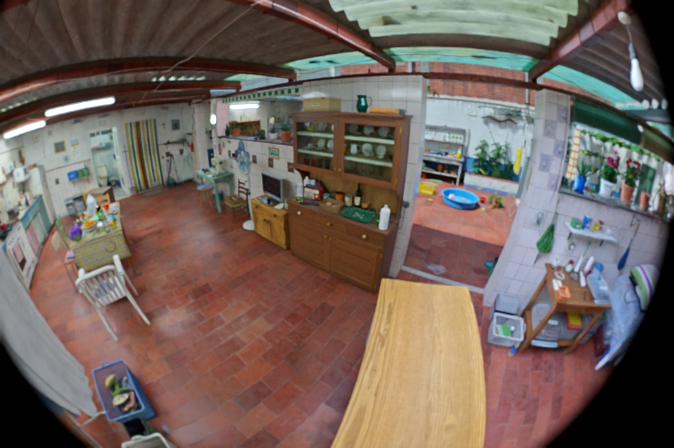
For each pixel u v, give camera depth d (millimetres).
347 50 1931
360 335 1630
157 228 3283
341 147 2139
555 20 401
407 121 1818
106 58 1160
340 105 2323
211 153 6611
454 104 5549
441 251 2798
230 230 3484
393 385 576
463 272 2273
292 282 2377
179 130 5649
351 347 1504
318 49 1940
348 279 2295
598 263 631
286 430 725
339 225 2206
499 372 819
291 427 755
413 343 781
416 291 1138
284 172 3227
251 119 7744
